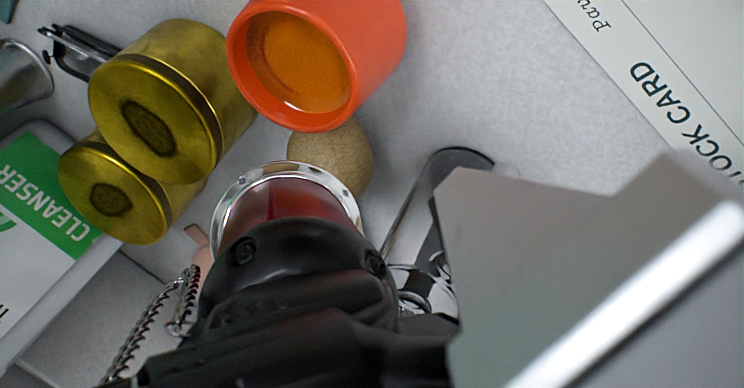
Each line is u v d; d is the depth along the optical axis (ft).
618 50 0.850
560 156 0.992
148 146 1.095
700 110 0.859
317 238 0.413
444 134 1.050
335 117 0.853
